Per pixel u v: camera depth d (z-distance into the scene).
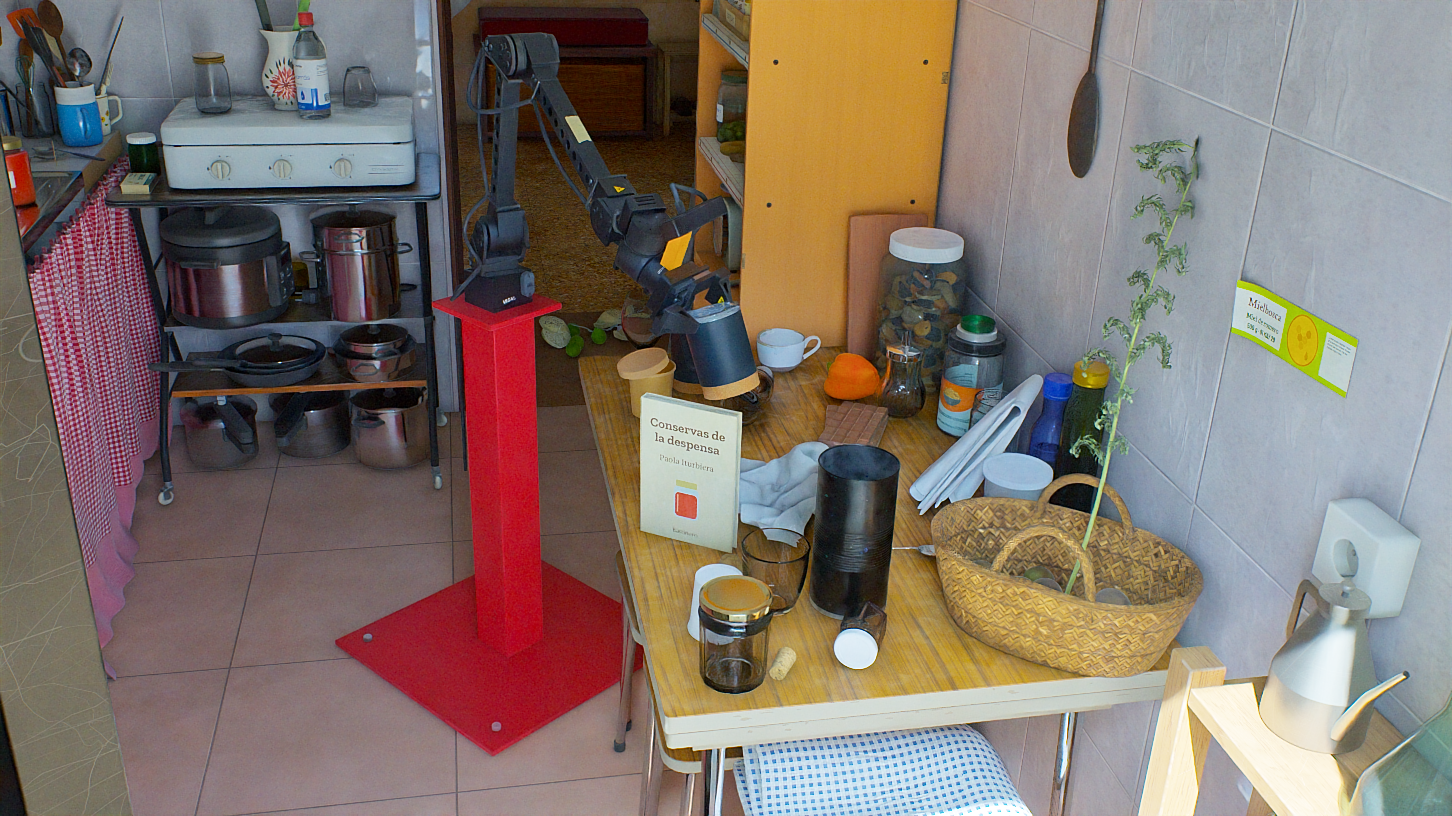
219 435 3.548
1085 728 1.966
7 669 0.562
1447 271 1.195
